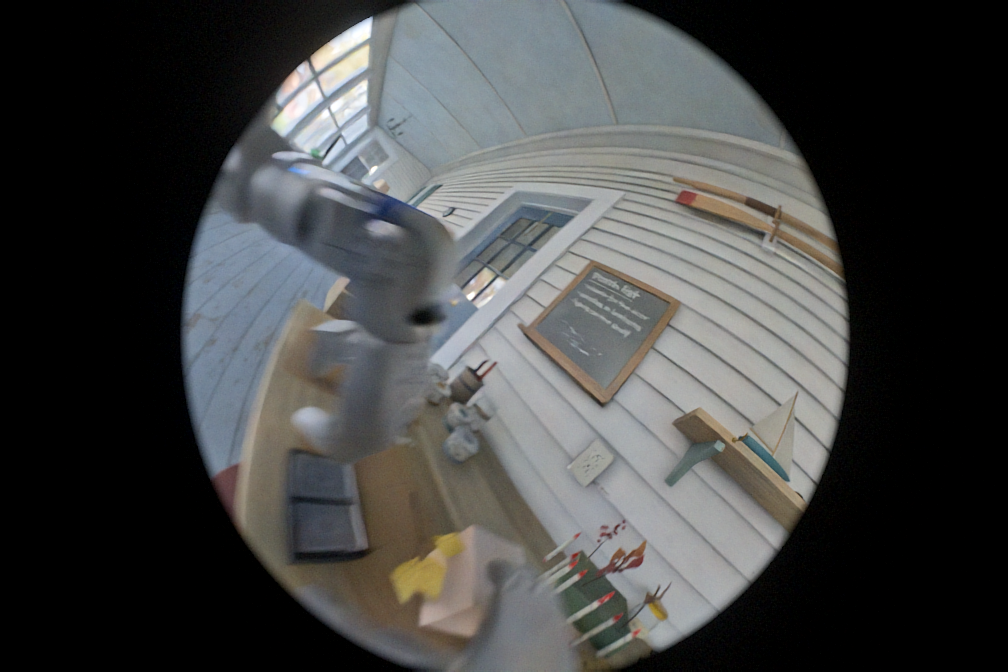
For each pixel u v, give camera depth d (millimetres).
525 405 695
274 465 117
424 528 218
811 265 361
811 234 340
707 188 697
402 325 95
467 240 1630
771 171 517
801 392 288
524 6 497
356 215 80
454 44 949
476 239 1674
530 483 555
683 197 739
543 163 1791
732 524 262
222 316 484
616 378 575
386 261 80
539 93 1244
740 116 454
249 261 801
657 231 791
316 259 82
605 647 138
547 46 768
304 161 78
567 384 661
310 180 73
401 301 89
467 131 2376
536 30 664
